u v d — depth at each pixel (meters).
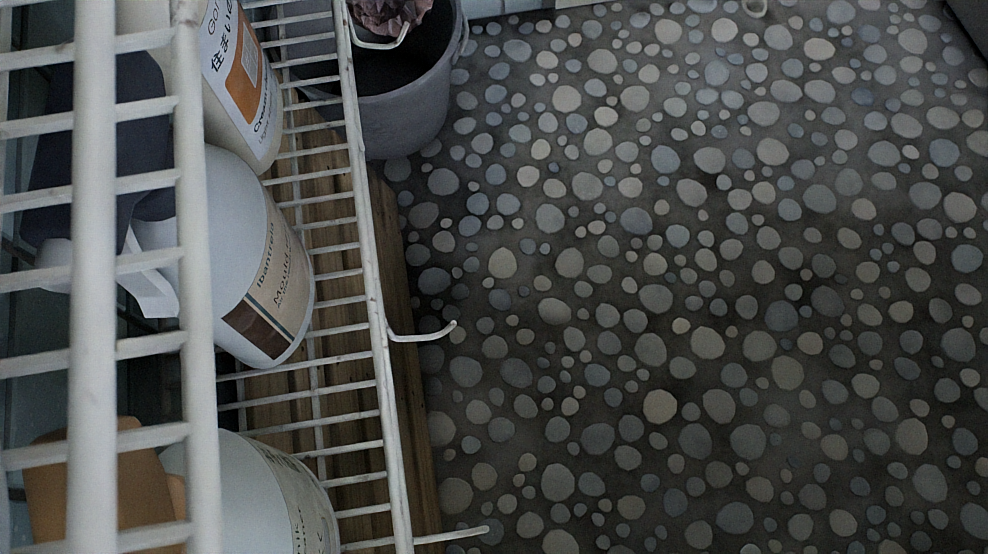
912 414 0.943
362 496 0.713
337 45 0.474
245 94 0.429
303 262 0.439
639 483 0.927
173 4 0.172
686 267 1.016
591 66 1.120
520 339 0.988
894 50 1.115
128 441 0.139
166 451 0.295
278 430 0.440
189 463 0.138
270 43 0.527
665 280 1.010
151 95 0.282
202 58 0.379
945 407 0.945
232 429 0.591
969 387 0.952
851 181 1.046
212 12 0.378
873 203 1.037
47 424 0.343
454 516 0.921
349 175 0.890
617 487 0.926
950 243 1.015
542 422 0.955
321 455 0.435
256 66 0.446
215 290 0.342
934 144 1.060
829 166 1.057
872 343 0.971
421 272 1.025
